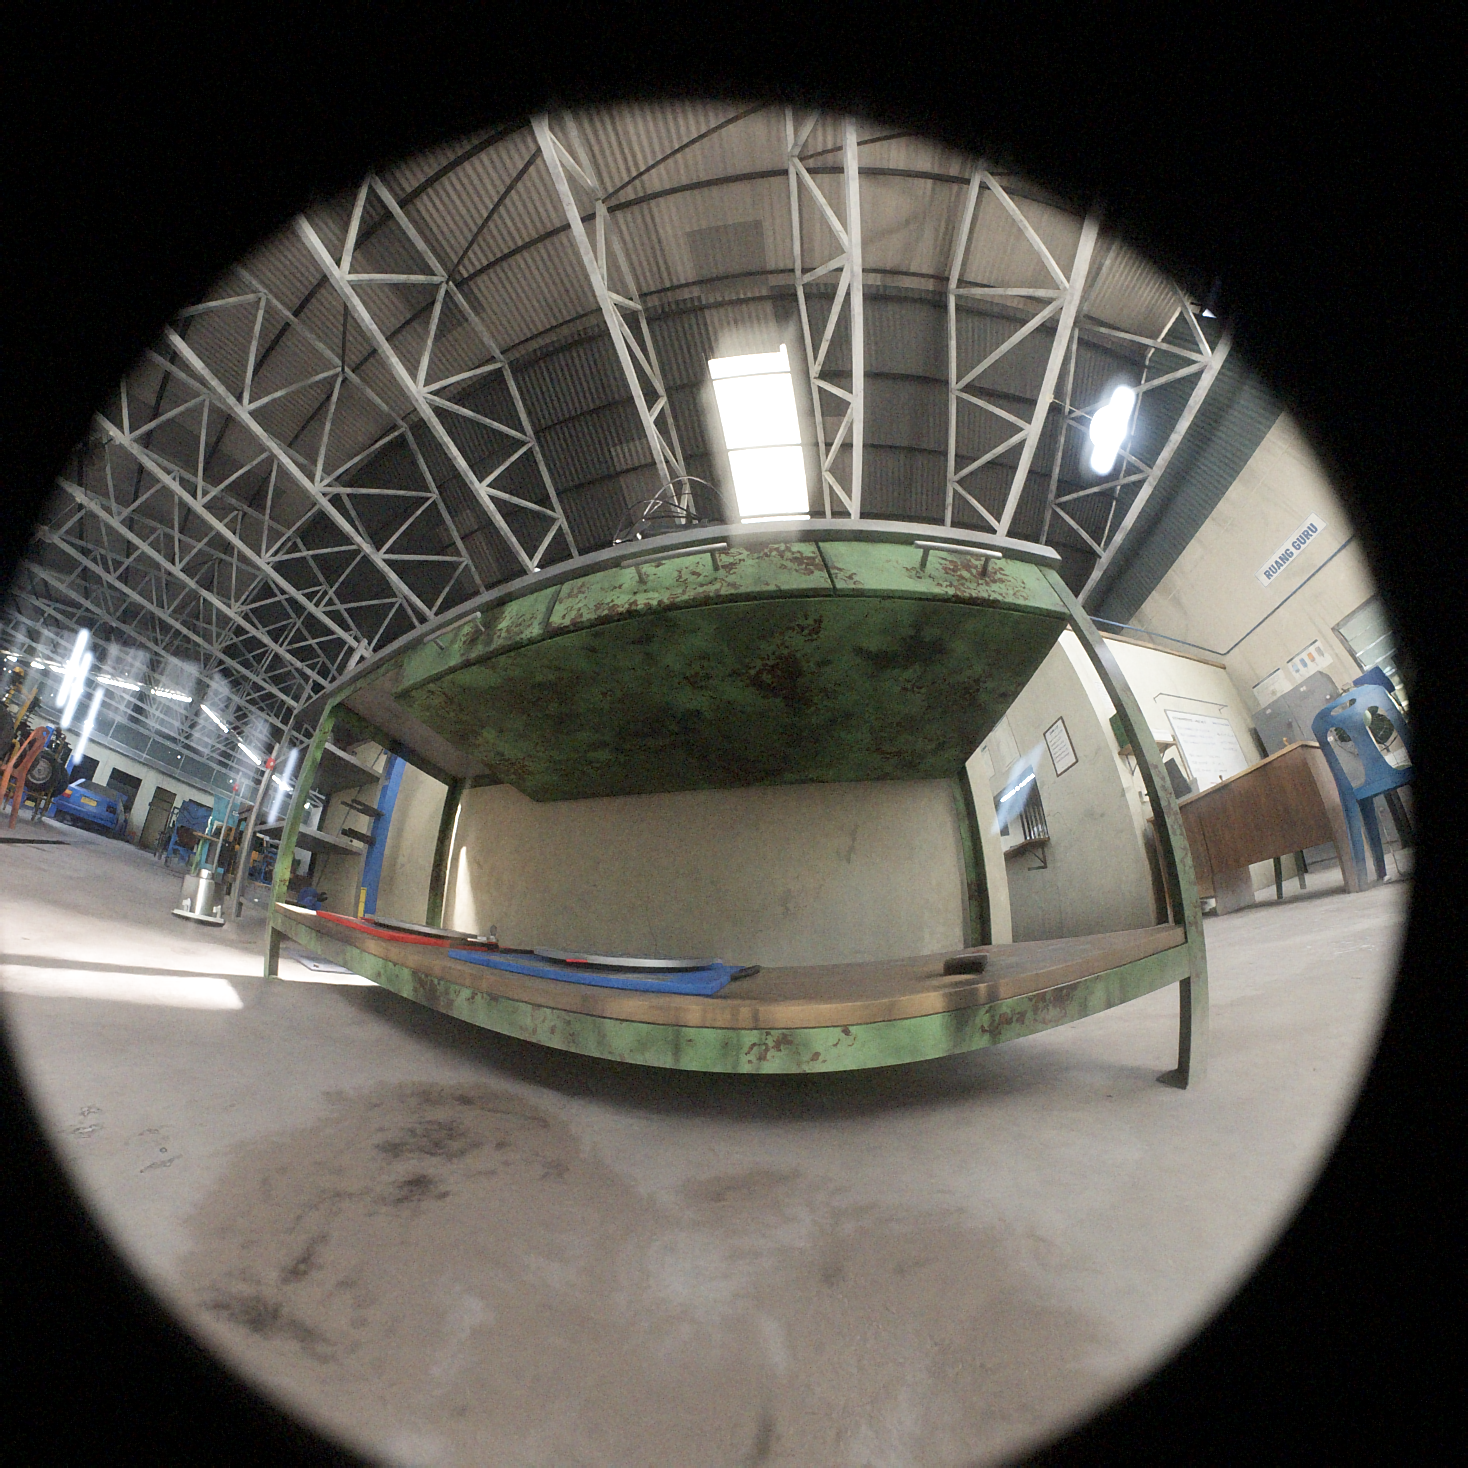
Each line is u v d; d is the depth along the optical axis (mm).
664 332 1891
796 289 1254
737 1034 279
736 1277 121
